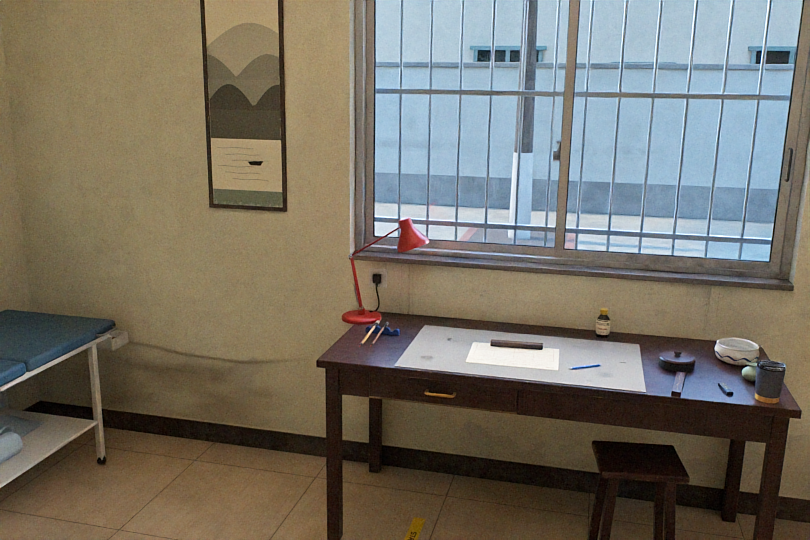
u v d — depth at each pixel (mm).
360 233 3422
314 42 3201
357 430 3565
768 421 2465
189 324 3659
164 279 3637
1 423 3424
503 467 3418
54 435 3338
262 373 3621
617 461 2705
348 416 3560
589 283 3145
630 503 3267
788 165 2910
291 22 3206
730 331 3050
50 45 3507
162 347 3726
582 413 2612
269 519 3106
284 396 3620
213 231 3516
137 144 3511
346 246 3372
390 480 3428
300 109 3282
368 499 3268
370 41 3258
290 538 2978
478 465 3445
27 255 3800
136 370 3794
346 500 3257
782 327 2998
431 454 3491
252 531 3021
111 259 3685
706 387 2571
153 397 3806
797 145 2908
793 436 3082
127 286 3697
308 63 3228
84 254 3716
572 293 3172
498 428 3389
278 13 3195
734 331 3047
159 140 3479
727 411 2490
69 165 3625
